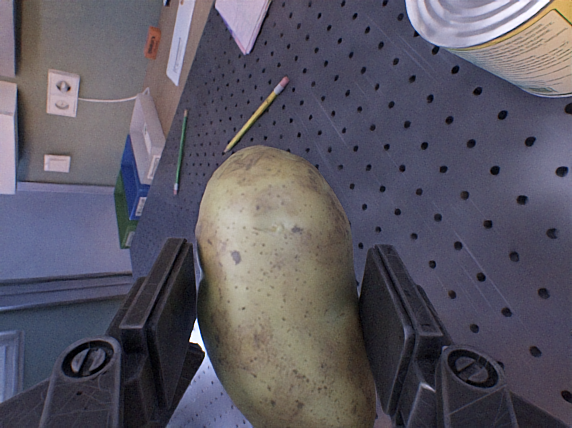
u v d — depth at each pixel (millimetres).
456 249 250
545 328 206
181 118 723
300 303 100
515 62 157
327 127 362
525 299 214
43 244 2226
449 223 254
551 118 205
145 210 942
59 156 1321
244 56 509
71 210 2454
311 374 96
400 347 82
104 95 1202
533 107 213
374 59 313
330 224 111
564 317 199
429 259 267
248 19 483
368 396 105
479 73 239
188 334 109
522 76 174
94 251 2355
